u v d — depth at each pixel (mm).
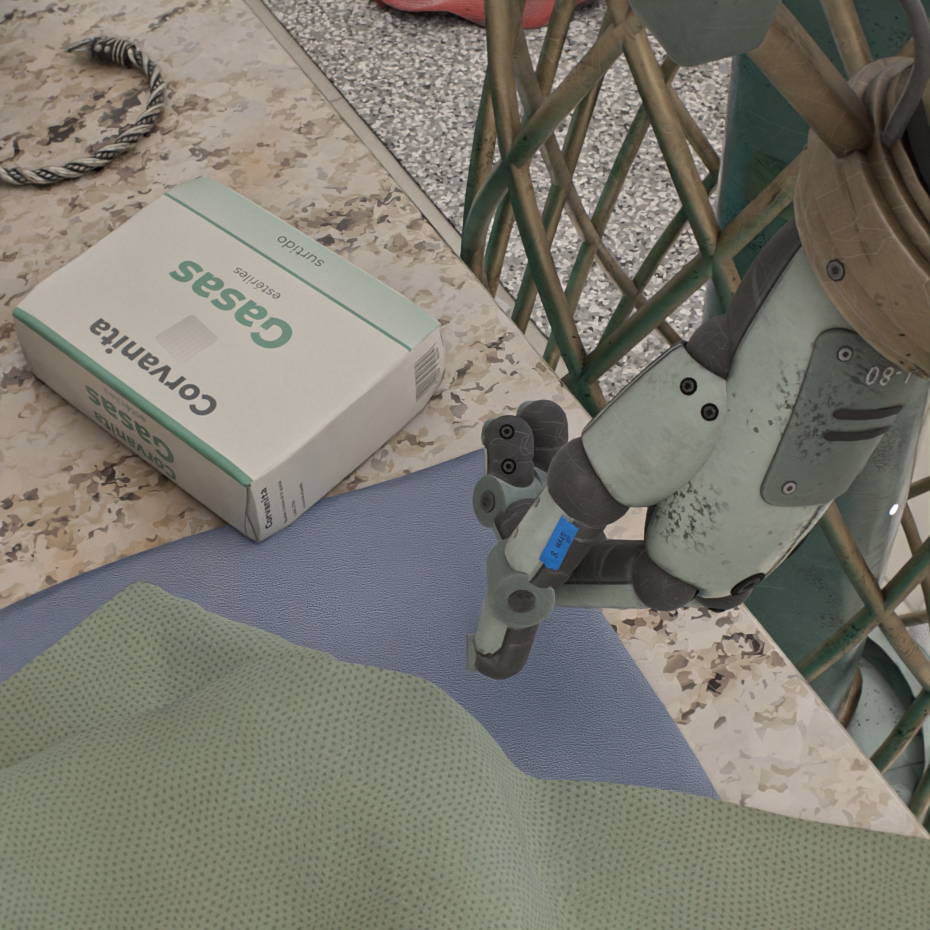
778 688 461
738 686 462
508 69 608
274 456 474
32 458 514
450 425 518
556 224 836
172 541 493
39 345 513
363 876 408
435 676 465
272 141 596
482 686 463
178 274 517
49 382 525
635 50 551
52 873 408
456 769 420
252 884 412
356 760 420
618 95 1811
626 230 1688
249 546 491
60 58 628
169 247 525
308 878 412
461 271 557
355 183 583
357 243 565
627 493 360
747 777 446
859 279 313
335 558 488
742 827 432
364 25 1890
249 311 507
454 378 529
